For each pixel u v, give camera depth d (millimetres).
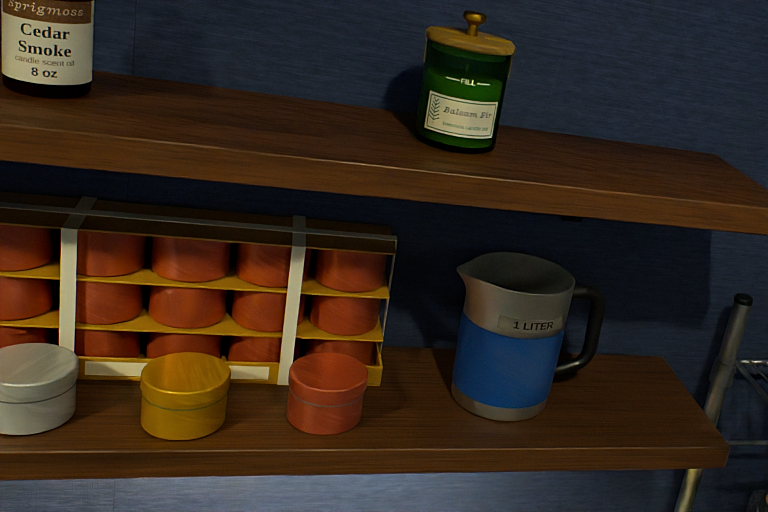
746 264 1099
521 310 837
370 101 878
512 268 933
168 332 809
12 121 611
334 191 694
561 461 864
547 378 889
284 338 842
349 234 866
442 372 947
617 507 1178
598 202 773
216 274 817
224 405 770
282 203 887
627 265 1044
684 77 978
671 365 1119
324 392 776
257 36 823
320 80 855
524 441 856
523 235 986
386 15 853
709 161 974
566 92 940
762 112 1026
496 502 1110
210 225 818
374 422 832
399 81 880
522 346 850
